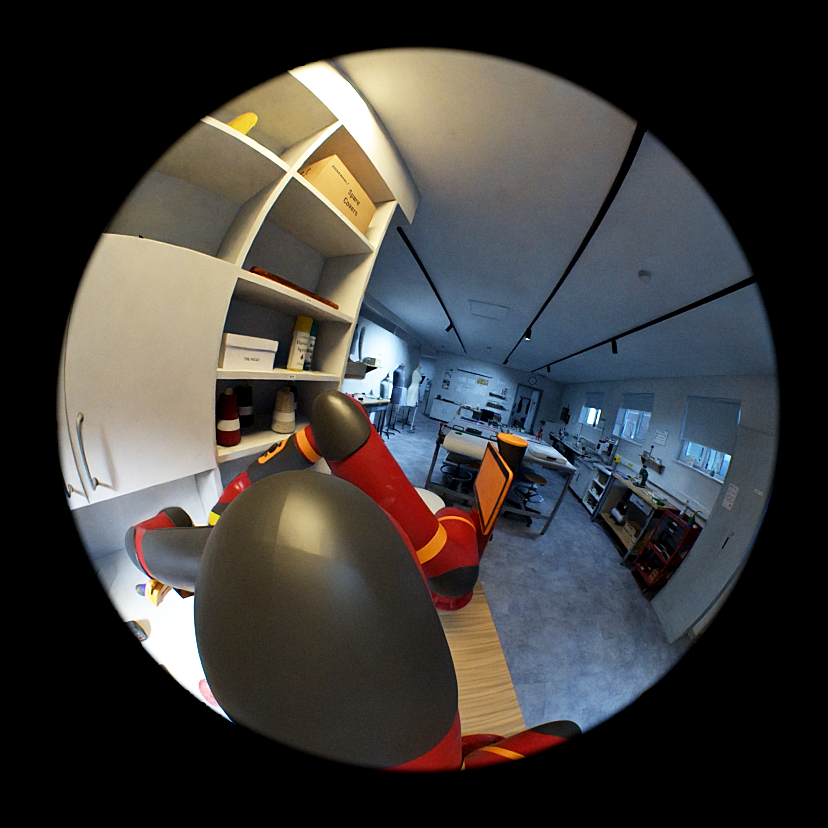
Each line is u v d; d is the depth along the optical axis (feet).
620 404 10.062
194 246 0.788
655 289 2.160
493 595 3.791
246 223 0.894
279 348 2.532
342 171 1.228
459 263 5.331
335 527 0.166
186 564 0.262
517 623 2.822
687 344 2.603
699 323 1.553
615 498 7.353
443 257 5.195
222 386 1.807
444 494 8.411
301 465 1.457
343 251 2.439
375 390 14.208
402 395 15.993
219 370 1.131
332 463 1.018
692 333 2.066
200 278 0.673
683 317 1.997
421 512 1.064
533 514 6.676
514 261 4.338
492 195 2.323
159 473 0.629
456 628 1.352
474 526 1.601
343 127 0.690
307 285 2.575
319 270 2.654
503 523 7.248
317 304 1.926
